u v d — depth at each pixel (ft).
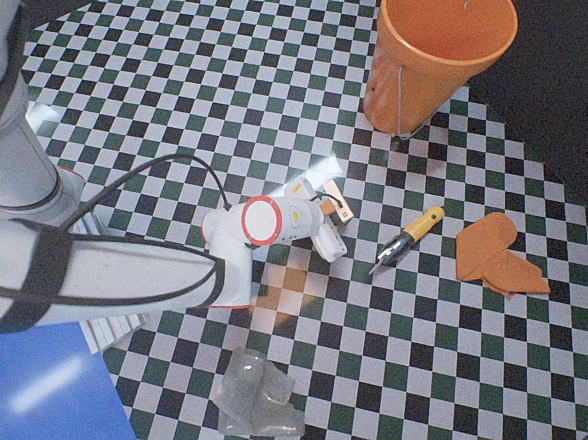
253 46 2.594
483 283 1.985
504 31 1.555
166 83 2.484
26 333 4.233
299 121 2.365
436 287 1.980
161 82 2.487
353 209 2.145
